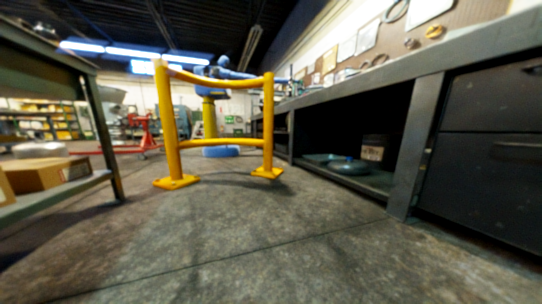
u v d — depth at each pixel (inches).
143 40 180.72
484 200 17.63
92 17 143.61
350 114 68.50
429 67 20.25
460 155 19.14
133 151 72.19
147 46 195.77
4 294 14.02
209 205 30.47
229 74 72.74
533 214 14.90
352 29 78.34
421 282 15.21
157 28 159.28
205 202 31.71
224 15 140.71
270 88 44.49
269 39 178.14
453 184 19.90
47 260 17.66
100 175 27.38
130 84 211.16
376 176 39.54
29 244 20.09
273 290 14.42
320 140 66.95
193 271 16.33
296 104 54.35
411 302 13.45
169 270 16.44
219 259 17.86
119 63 202.62
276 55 173.41
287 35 145.17
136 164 65.58
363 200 32.77
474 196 18.31
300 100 51.60
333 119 66.39
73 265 17.02
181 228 23.40
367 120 72.32
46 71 20.66
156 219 25.71
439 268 16.75
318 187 40.05
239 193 36.20
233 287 14.69
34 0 102.08
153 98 222.70
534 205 14.82
